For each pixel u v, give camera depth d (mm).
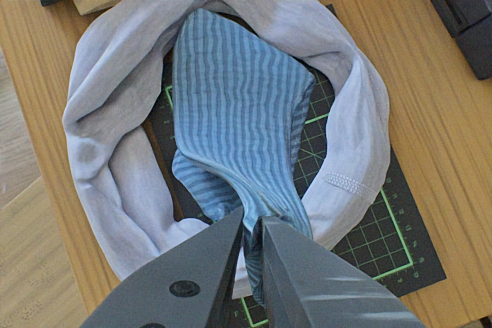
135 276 71
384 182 208
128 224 183
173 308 61
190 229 193
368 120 188
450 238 207
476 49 204
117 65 184
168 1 189
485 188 210
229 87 200
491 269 205
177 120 198
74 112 182
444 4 211
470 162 211
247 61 194
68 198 209
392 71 217
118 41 183
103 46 191
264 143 201
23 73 216
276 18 200
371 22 220
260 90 198
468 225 208
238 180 125
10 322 312
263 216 115
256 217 114
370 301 66
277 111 201
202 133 197
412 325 58
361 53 210
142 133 201
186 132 193
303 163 209
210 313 62
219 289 72
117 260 182
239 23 220
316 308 63
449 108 215
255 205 116
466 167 211
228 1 203
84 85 181
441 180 210
